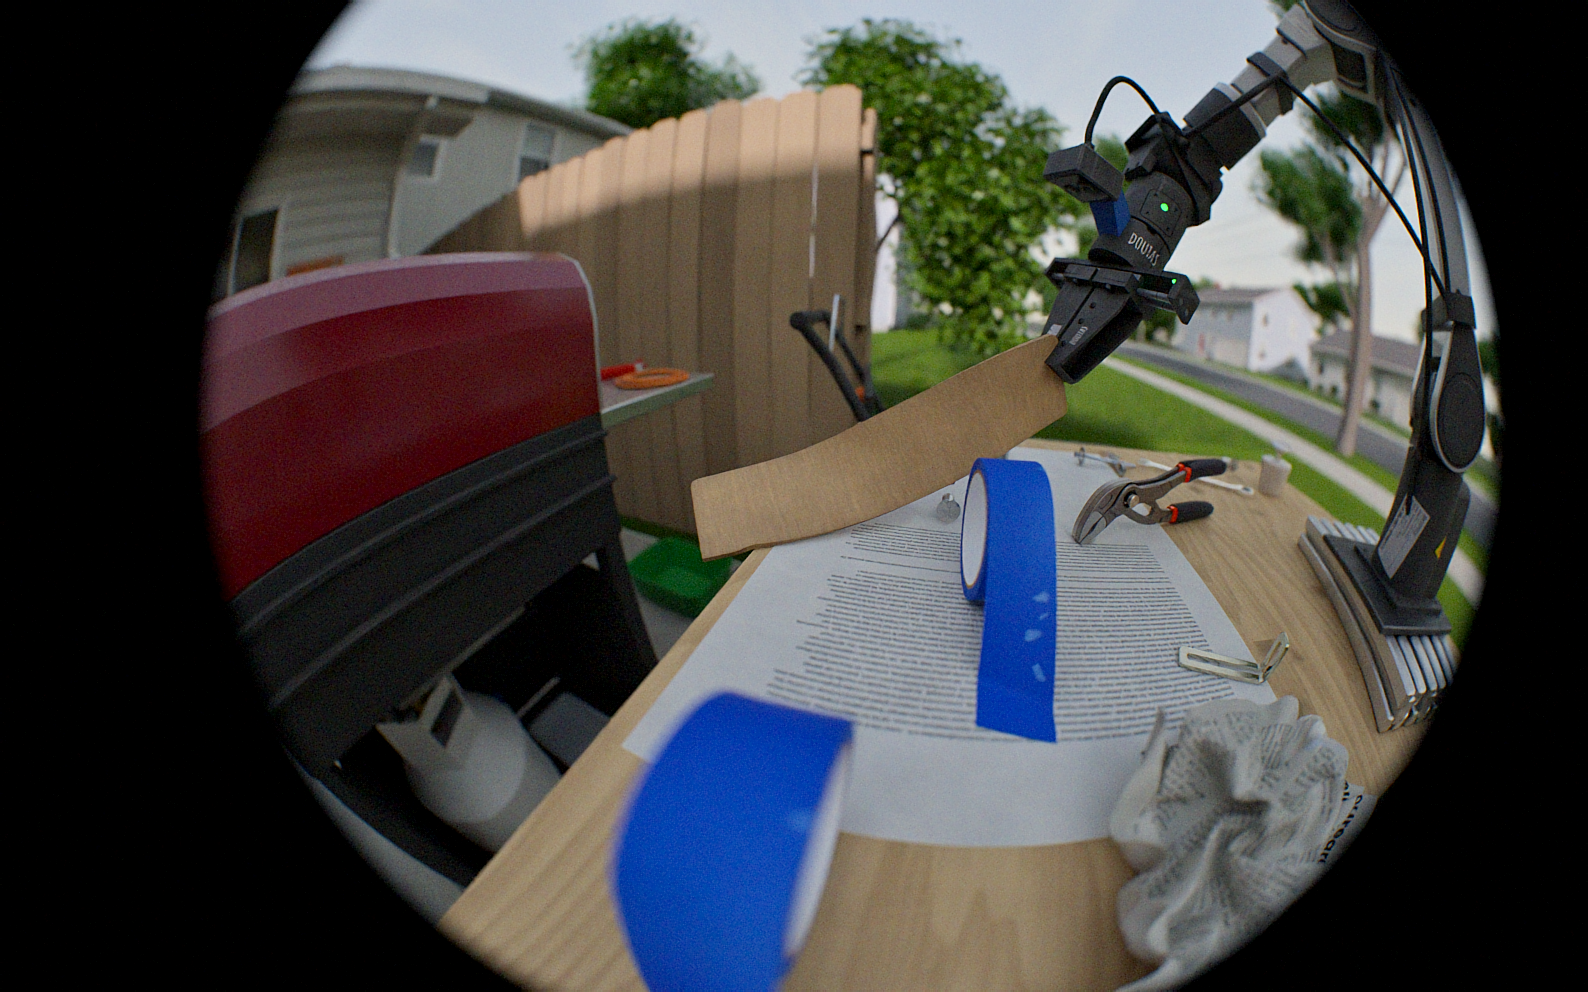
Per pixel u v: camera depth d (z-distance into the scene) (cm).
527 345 34.1
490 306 29.0
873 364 697.8
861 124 113.5
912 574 22.9
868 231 123.9
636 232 136.6
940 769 10.8
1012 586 16.0
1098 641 16.3
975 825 8.4
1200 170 18.9
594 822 6.9
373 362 16.3
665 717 12.2
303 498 8.7
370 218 89.0
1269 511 26.2
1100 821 7.2
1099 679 13.9
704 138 120.3
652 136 123.6
